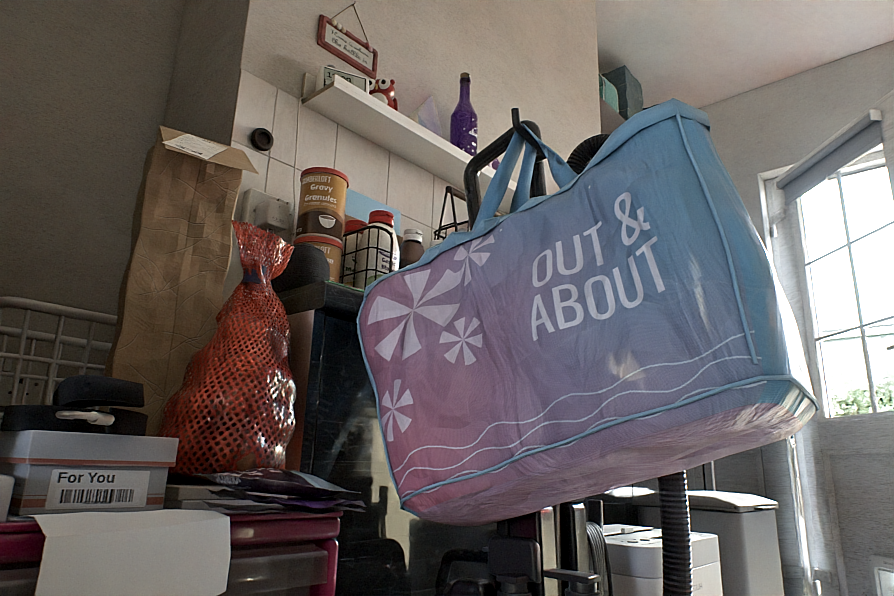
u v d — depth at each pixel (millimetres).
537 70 2078
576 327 590
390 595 889
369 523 881
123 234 1301
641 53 2879
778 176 3021
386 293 808
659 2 2563
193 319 853
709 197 555
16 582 791
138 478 587
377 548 885
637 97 2886
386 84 1353
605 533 1081
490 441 642
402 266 1188
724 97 3193
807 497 2645
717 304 524
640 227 578
